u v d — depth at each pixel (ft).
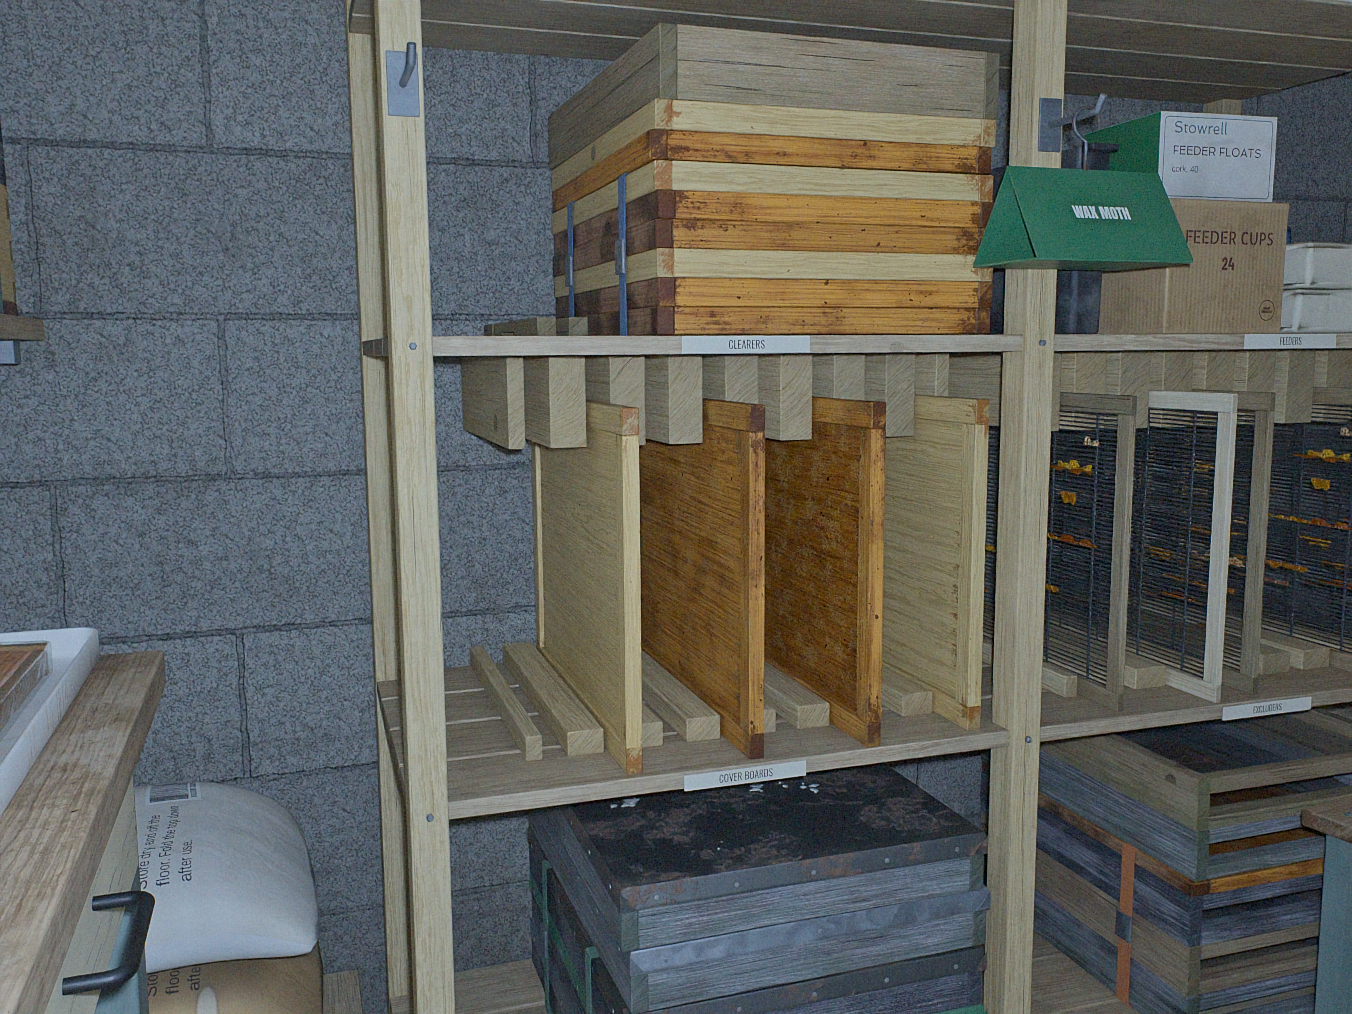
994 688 4.824
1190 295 4.870
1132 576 5.583
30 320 4.758
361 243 5.234
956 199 4.371
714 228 4.073
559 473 5.210
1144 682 5.300
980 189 4.397
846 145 4.208
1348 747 5.849
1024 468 4.567
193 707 5.474
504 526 5.836
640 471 5.695
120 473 5.249
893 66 4.220
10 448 5.098
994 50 5.483
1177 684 5.297
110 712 2.928
